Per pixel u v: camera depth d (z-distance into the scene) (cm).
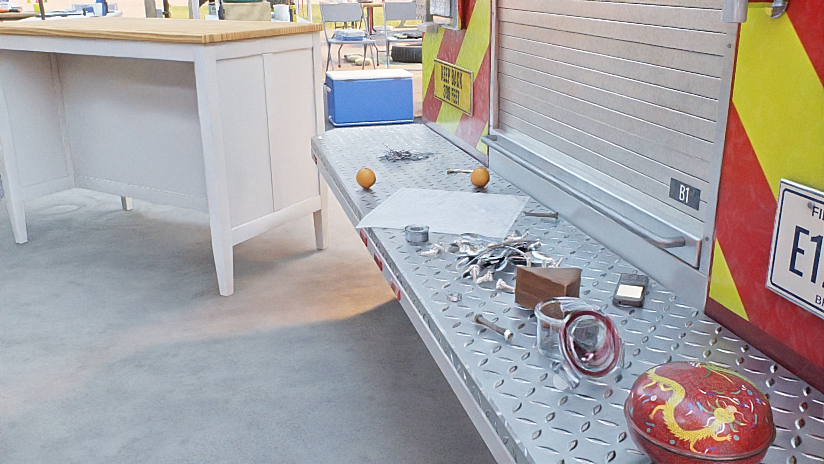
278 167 289.1
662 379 85.5
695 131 128.4
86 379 221.5
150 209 380.7
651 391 84.4
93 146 337.0
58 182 342.8
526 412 98.8
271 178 287.1
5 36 297.9
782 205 105.7
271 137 283.2
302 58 292.1
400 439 191.9
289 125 291.6
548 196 183.9
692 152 129.8
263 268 303.6
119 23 304.5
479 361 111.8
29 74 324.0
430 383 217.9
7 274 299.6
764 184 110.6
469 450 187.3
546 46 181.7
